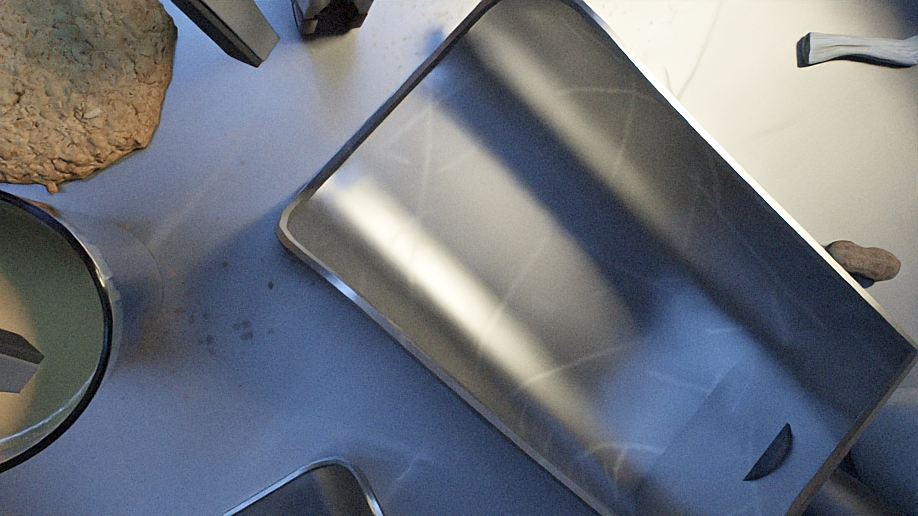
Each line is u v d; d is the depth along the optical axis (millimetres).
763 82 371
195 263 304
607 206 345
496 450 340
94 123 282
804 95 378
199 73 302
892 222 393
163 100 299
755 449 318
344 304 320
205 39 303
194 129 302
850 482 310
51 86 278
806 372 329
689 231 340
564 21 293
